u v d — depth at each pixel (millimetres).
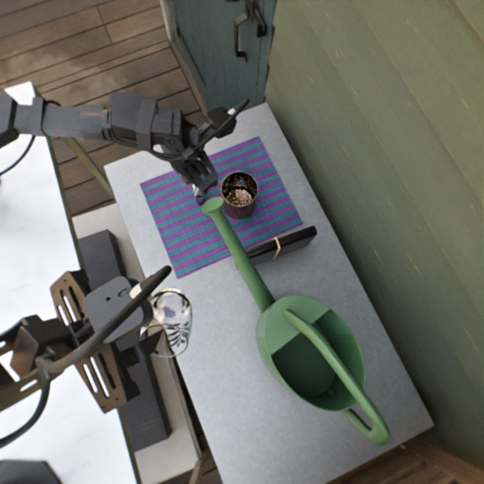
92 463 715
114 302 323
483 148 425
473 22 373
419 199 570
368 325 817
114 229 1651
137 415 1370
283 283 838
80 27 2100
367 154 665
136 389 387
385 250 743
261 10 838
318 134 821
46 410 737
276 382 786
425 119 499
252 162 910
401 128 548
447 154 486
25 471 702
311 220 876
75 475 710
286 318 614
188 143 621
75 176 1874
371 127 613
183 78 2023
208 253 852
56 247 820
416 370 824
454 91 432
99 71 2030
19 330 326
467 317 580
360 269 894
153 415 1371
